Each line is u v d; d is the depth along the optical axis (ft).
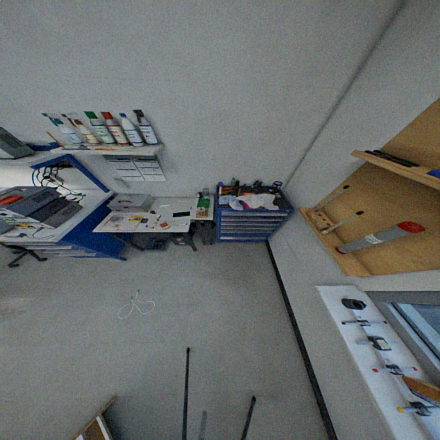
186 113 2.397
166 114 2.406
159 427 2.440
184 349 3.214
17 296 3.952
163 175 3.613
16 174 3.567
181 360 3.077
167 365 3.013
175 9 1.512
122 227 3.437
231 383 2.847
